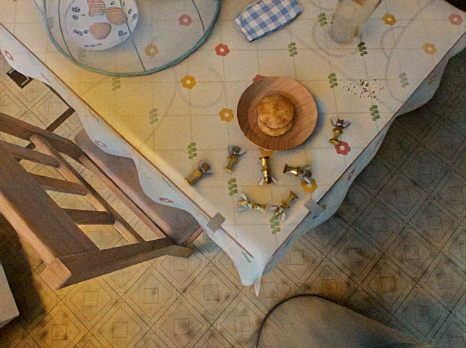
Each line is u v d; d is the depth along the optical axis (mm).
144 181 627
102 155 835
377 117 574
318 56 602
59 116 1319
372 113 576
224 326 1140
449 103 1352
